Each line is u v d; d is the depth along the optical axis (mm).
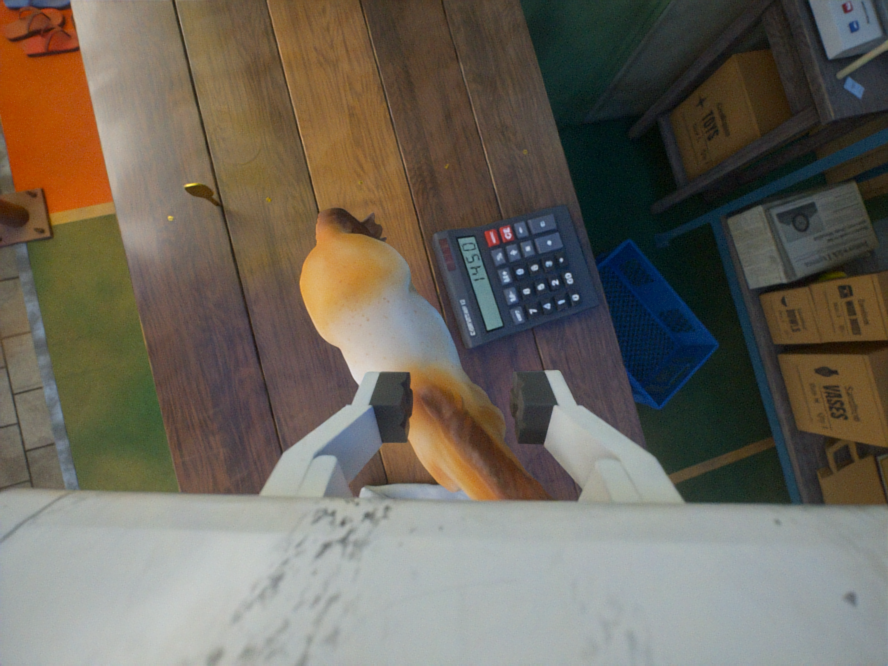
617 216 1348
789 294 987
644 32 957
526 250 355
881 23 707
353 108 362
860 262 1141
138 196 327
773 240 968
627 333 1311
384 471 342
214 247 333
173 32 342
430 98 374
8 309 1048
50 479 1031
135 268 323
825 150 1468
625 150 1374
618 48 994
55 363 1055
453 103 377
